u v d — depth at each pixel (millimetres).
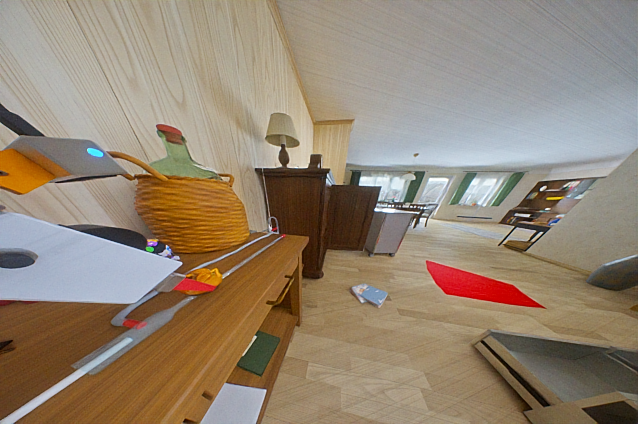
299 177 895
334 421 498
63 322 173
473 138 2417
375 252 1843
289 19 864
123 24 323
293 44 1007
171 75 418
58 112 266
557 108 1581
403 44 981
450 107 1630
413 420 507
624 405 376
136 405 109
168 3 390
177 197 302
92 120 302
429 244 2491
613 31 865
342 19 855
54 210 275
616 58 1023
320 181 884
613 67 1090
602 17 803
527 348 697
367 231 1621
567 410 441
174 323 177
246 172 801
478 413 529
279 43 935
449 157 3545
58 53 258
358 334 816
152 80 381
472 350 752
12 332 159
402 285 1291
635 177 1435
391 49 1017
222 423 415
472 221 5445
